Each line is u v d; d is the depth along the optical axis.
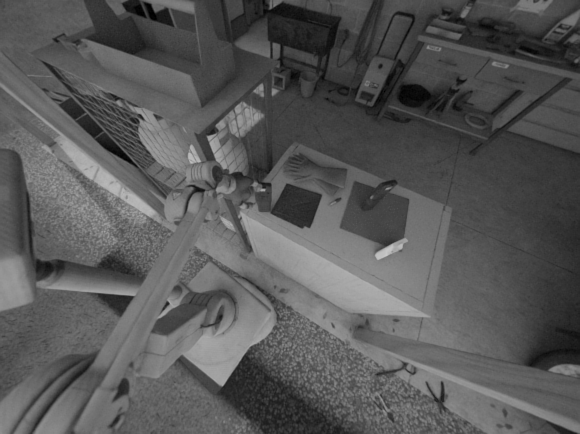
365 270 0.766
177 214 0.393
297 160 0.983
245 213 0.876
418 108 2.302
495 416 1.234
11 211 0.207
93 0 0.554
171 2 0.448
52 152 2.205
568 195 2.021
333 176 0.916
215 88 0.581
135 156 1.109
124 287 0.476
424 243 0.821
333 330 1.439
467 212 1.913
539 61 1.542
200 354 0.682
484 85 2.145
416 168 2.164
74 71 0.647
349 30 2.368
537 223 1.867
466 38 1.710
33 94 0.766
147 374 0.341
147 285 0.292
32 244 0.236
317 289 1.378
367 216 0.874
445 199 1.980
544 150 2.314
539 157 2.262
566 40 1.639
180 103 0.577
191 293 0.581
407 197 0.926
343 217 0.870
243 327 0.722
